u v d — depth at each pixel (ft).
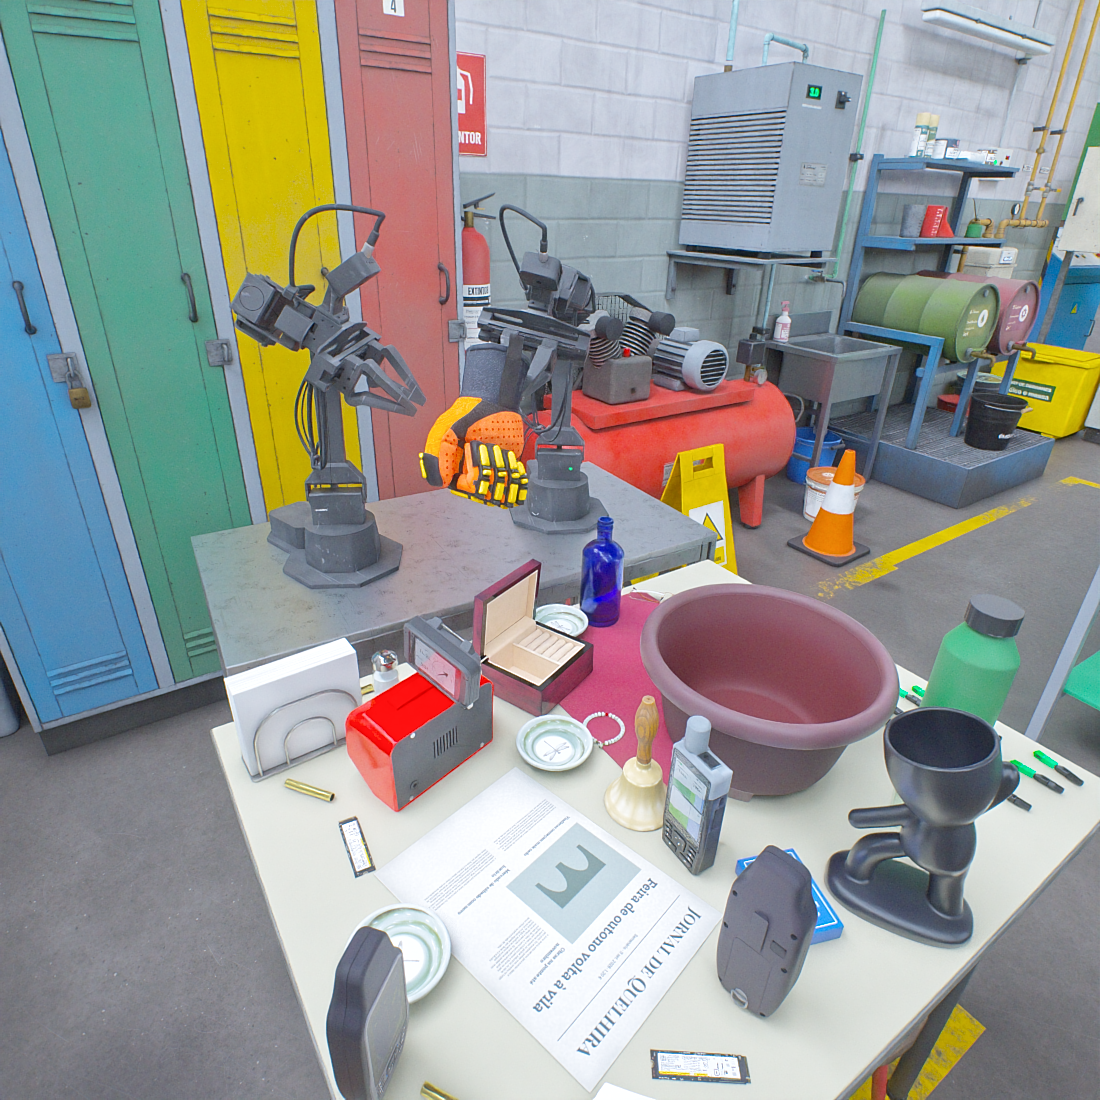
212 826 5.393
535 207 8.370
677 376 9.307
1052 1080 3.886
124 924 4.638
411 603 3.735
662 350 9.349
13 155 4.326
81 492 5.302
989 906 2.252
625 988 1.995
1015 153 13.602
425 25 5.353
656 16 8.254
